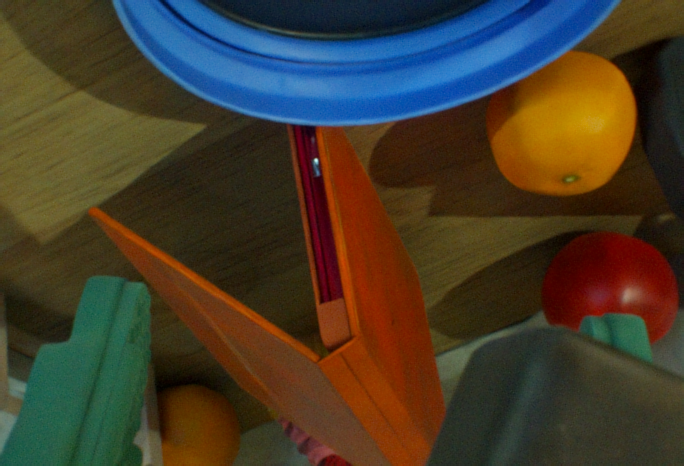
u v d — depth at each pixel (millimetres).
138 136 597
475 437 112
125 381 245
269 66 550
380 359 544
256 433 859
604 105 564
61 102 571
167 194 636
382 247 629
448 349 810
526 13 546
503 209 688
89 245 661
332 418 599
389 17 552
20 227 640
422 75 559
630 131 576
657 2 573
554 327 110
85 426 234
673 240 738
